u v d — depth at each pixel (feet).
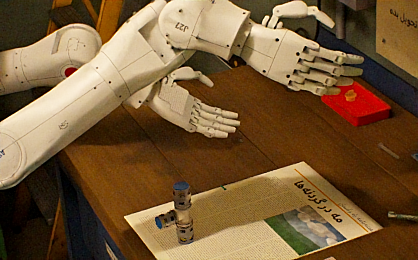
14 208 10.864
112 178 6.232
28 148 4.848
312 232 5.583
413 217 5.602
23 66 6.173
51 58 6.058
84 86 4.926
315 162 6.246
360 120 6.588
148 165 6.344
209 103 7.042
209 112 6.501
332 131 6.577
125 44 4.963
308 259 5.369
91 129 6.814
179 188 5.411
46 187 10.220
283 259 5.381
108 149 6.557
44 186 10.240
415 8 6.253
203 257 5.442
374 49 7.035
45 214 9.789
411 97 6.665
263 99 7.042
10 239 10.911
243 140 6.548
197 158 6.382
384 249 5.404
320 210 5.770
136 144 6.592
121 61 4.961
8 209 11.064
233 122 6.455
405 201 5.799
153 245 5.571
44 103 4.909
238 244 5.528
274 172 6.170
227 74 7.434
